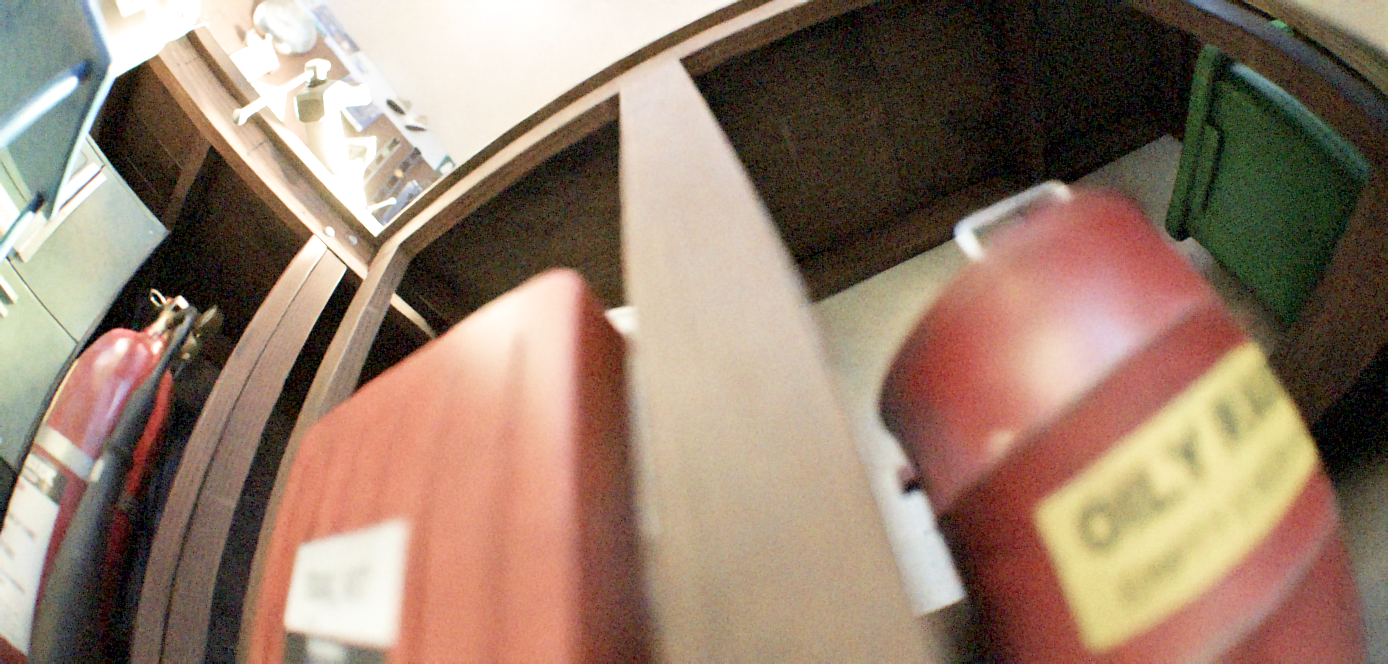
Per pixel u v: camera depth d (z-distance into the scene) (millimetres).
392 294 626
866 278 870
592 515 180
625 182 356
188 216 578
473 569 163
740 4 565
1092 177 717
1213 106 259
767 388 177
